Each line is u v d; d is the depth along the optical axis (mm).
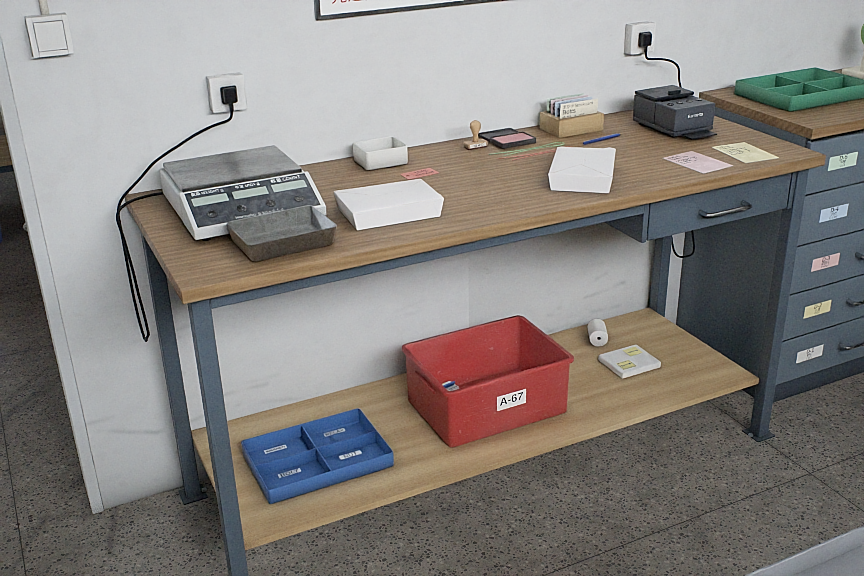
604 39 2821
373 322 2844
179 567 2469
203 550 2526
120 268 2436
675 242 3270
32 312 3794
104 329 2480
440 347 2773
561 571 2428
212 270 1949
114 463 2643
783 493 2689
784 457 2839
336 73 2491
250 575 2438
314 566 2463
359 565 2463
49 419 3102
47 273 2352
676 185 2343
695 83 3039
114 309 2471
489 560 2469
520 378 2583
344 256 2000
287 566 2465
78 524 2630
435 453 2554
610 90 2902
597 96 2889
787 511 2619
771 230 2897
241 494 2414
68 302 2410
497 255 2953
